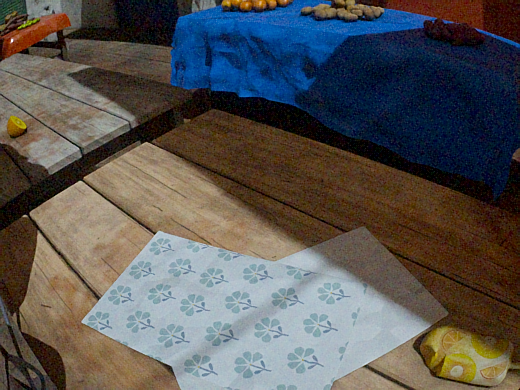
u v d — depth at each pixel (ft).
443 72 4.257
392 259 1.418
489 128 4.080
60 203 1.902
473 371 0.916
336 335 1.178
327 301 1.294
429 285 1.300
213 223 1.685
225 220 1.695
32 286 1.435
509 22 7.052
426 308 1.217
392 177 1.842
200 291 1.376
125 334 1.237
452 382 0.971
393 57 4.600
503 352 0.929
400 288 1.304
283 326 1.228
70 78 3.388
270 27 5.744
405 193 1.735
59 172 2.498
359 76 5.047
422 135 4.886
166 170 2.060
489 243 1.418
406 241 1.493
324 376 1.062
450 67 4.149
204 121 2.493
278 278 1.398
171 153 2.199
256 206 1.754
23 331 1.238
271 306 1.299
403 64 4.563
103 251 1.589
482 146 4.276
